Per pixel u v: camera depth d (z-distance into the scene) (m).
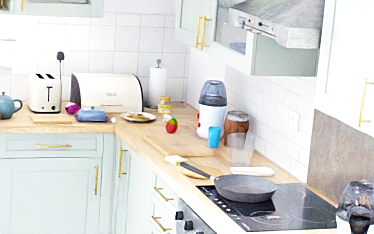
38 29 5.447
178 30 4.986
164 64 5.763
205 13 4.601
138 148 4.669
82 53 5.577
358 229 3.190
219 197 3.954
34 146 5.026
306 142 4.281
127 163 5.005
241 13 3.835
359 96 3.208
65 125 5.011
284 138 4.501
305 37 3.447
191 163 4.464
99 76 5.490
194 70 5.723
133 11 5.629
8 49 5.359
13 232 5.098
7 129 4.907
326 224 3.715
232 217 3.709
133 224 4.926
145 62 5.720
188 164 4.116
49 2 5.143
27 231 5.123
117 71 5.674
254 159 4.628
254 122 4.840
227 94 5.193
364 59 3.177
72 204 5.173
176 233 4.109
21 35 5.432
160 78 5.582
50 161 5.067
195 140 4.821
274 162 4.600
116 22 5.602
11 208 5.063
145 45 5.695
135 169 4.890
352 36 3.253
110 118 5.256
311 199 4.029
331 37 3.390
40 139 5.028
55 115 5.152
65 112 5.315
